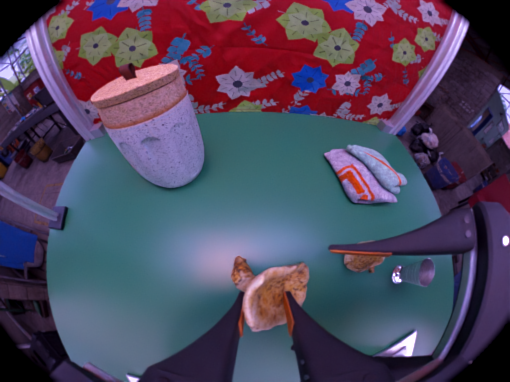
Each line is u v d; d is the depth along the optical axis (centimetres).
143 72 11.6
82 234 20.3
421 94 23.7
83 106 24.0
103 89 10.1
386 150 36.9
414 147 168.0
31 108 144.4
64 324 8.8
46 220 88.1
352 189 26.0
